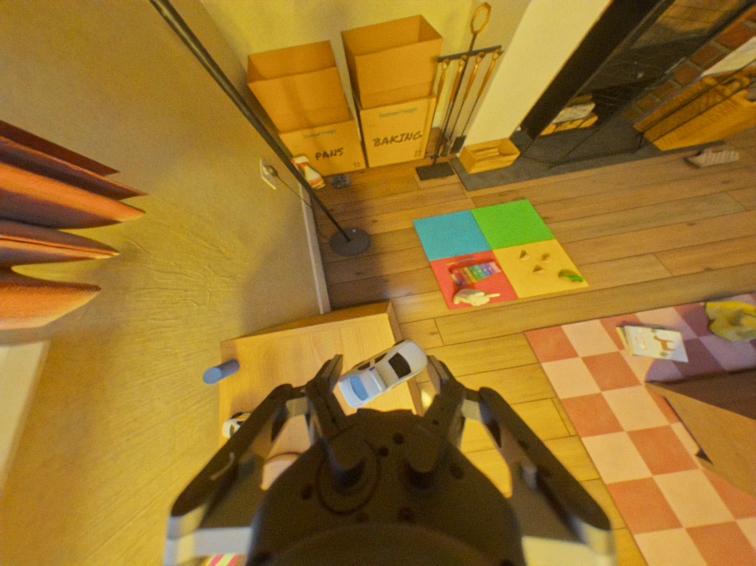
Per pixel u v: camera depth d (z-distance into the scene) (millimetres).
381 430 75
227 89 275
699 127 973
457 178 1179
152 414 237
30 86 222
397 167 1246
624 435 706
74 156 172
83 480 179
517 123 1037
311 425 85
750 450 544
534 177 1124
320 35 800
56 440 172
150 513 211
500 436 86
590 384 766
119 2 365
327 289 997
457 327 885
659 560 599
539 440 69
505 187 1129
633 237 965
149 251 287
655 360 777
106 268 237
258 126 336
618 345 805
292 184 1013
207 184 439
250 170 642
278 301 567
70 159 174
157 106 375
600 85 902
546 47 703
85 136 256
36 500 156
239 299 426
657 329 800
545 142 1209
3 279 121
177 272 316
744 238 921
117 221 173
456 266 975
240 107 301
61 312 145
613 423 720
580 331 834
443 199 1133
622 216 1008
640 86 989
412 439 64
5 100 202
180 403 267
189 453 260
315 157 1096
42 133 220
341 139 1009
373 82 768
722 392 632
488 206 1081
